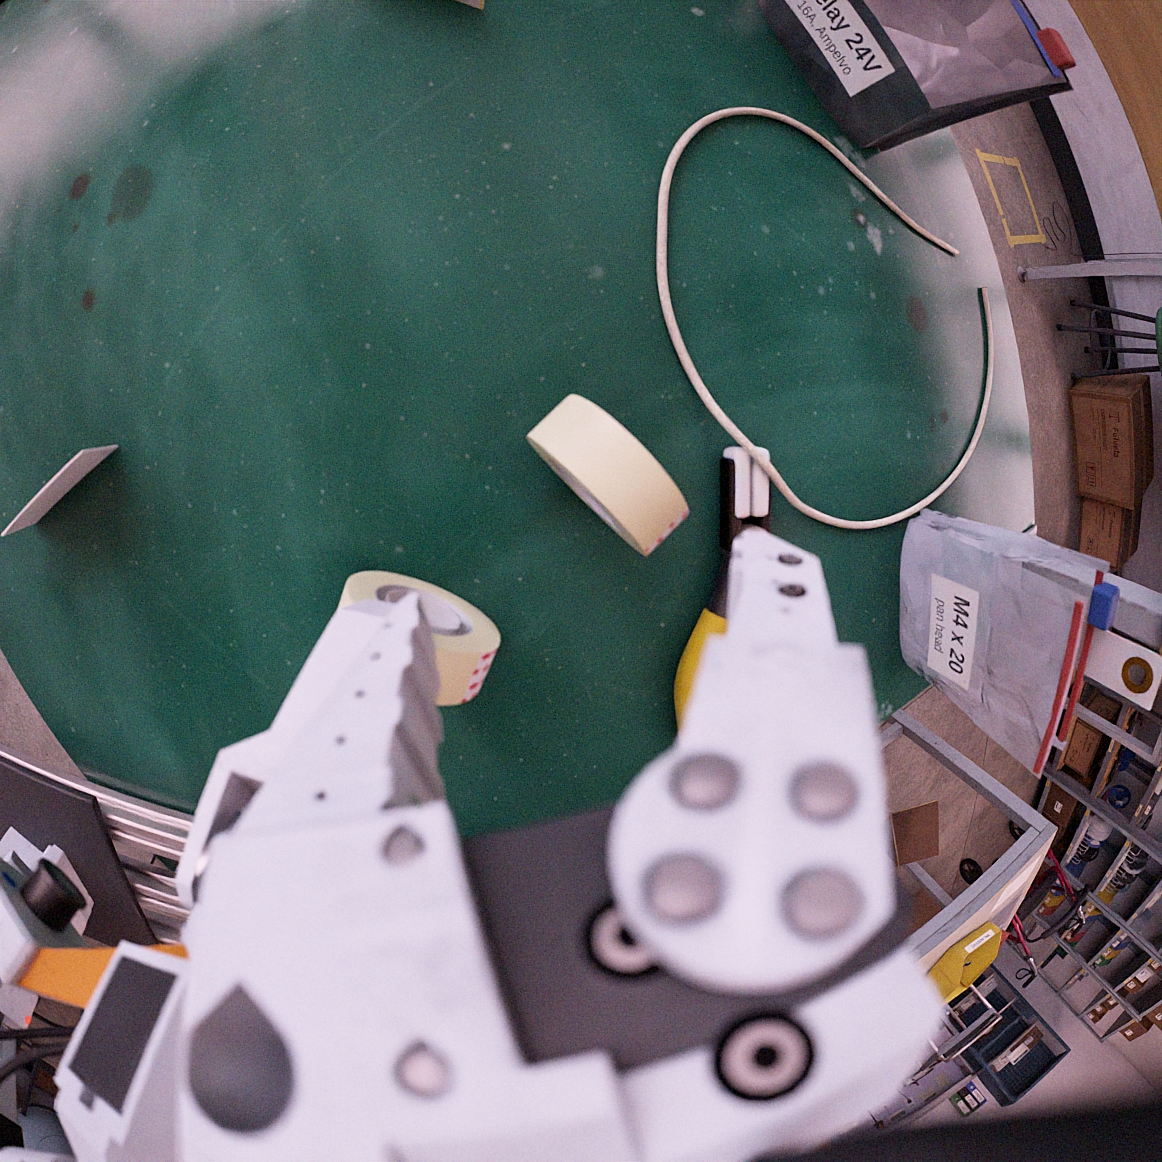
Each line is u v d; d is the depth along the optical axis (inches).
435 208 5.69
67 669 5.94
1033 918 91.55
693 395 7.51
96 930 6.47
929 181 7.10
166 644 6.49
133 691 6.49
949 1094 79.35
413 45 4.48
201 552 6.29
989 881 28.25
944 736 62.59
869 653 10.24
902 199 7.13
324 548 6.84
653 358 7.18
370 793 2.04
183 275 4.91
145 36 2.51
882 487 8.98
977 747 67.76
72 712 6.16
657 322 7.02
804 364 7.79
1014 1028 90.45
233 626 6.76
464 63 4.83
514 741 8.62
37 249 3.56
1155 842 48.14
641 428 7.48
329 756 2.27
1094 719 55.61
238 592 6.64
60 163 3.04
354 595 5.69
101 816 6.02
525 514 7.46
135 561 5.97
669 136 5.99
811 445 8.29
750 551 3.77
